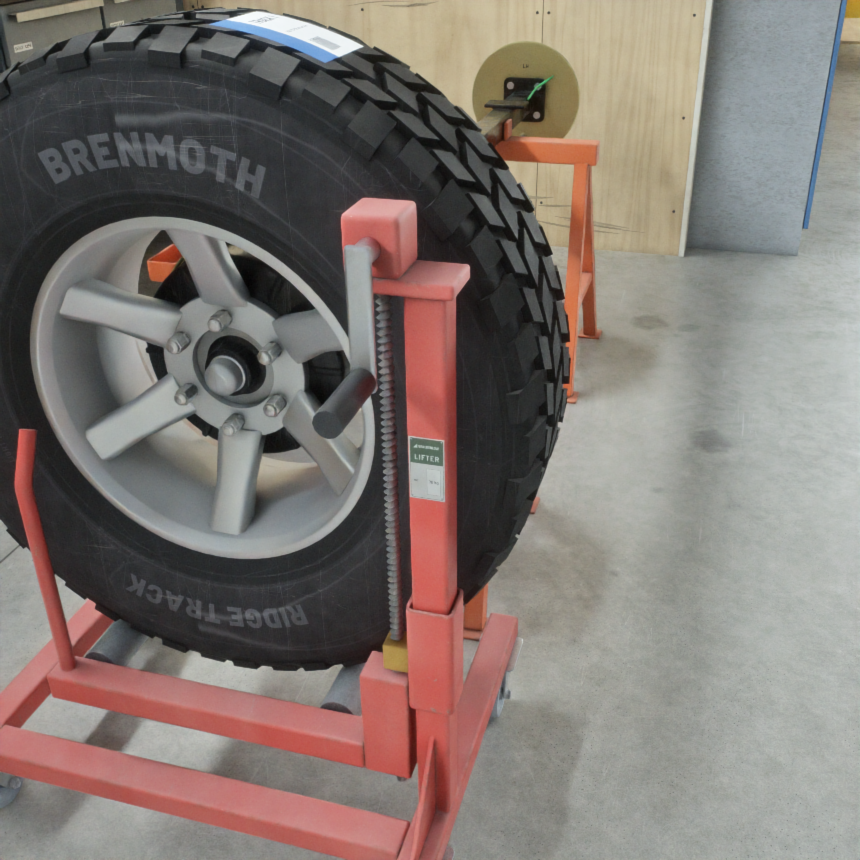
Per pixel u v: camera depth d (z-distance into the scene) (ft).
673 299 9.879
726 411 7.809
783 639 5.480
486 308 3.193
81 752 4.259
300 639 4.106
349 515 3.817
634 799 4.549
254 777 4.697
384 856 3.819
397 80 3.450
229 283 3.759
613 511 6.609
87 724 5.011
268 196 3.200
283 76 3.074
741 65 10.195
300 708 4.066
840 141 15.519
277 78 3.063
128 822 4.484
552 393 3.586
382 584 3.831
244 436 4.147
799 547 6.223
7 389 3.958
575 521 6.514
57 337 3.925
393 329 3.298
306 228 3.217
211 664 5.380
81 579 4.327
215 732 4.109
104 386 4.225
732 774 4.666
